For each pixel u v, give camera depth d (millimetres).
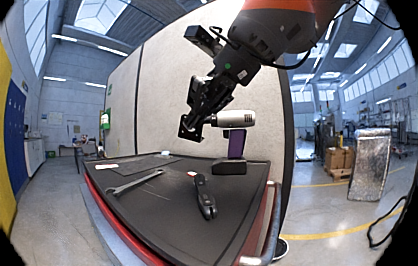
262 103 478
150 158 601
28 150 990
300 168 2600
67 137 3864
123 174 337
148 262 102
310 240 564
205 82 185
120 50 4809
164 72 802
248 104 510
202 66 638
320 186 1458
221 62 183
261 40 147
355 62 3908
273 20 124
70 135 4008
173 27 790
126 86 1127
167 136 763
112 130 1311
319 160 2820
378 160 442
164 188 273
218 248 99
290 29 127
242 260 104
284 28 127
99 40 3650
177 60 741
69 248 343
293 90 11038
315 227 691
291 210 1156
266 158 463
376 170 443
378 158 448
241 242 95
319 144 2946
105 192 182
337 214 668
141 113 934
